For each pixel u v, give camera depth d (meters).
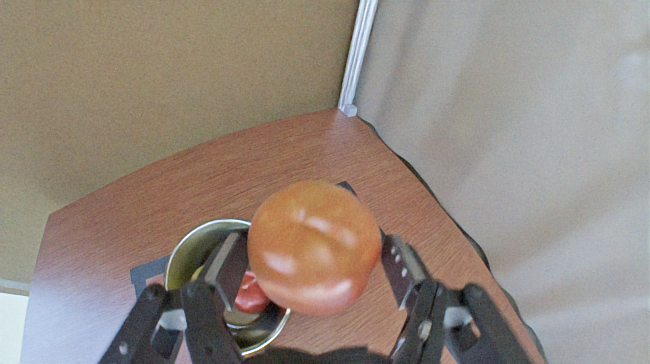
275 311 0.307
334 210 0.093
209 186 0.478
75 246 0.271
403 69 0.498
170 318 0.052
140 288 0.288
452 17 0.304
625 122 0.111
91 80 0.235
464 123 0.418
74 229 0.292
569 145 0.211
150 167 0.476
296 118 0.697
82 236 0.293
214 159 0.533
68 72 0.182
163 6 0.242
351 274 0.085
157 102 0.414
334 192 0.102
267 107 0.680
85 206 0.341
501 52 0.258
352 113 0.744
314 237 0.085
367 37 0.528
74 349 0.149
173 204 0.426
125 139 0.410
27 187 0.213
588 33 0.106
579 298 0.209
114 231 0.337
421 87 0.478
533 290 0.334
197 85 0.463
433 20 0.343
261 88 0.604
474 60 0.325
